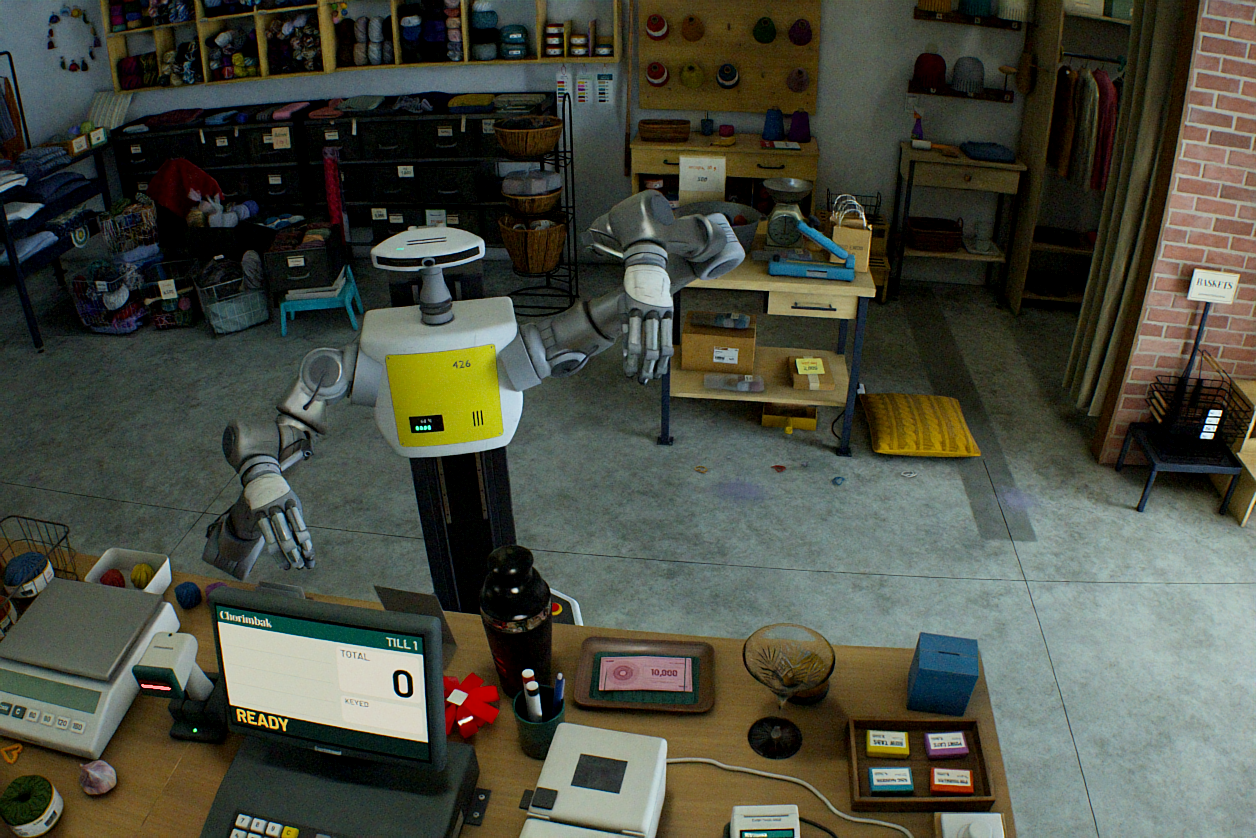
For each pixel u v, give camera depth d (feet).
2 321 15.789
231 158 15.682
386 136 15.089
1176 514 9.750
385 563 9.358
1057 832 6.107
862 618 8.525
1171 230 9.043
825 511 10.110
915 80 14.021
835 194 15.670
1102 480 10.475
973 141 14.887
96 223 15.551
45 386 13.132
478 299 5.777
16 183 13.110
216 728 3.769
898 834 3.331
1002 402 12.292
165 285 14.421
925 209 15.718
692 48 14.728
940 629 8.326
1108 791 6.387
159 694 3.459
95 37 15.791
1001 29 13.725
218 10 14.589
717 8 14.289
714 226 4.899
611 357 13.640
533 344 5.505
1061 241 14.707
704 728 3.906
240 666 3.258
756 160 14.463
